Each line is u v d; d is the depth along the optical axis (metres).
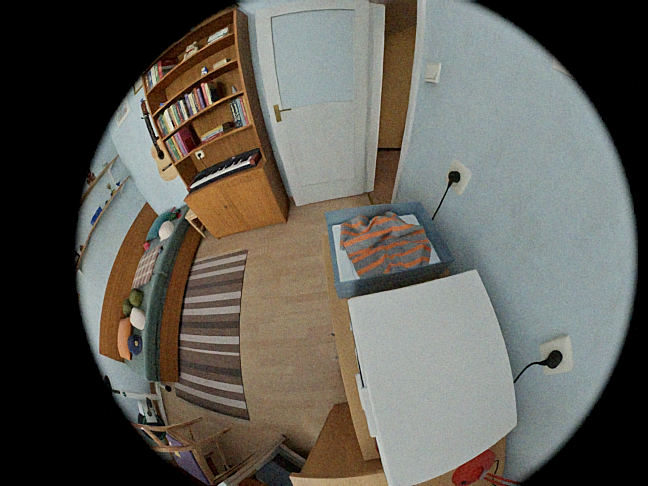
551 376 0.113
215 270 1.239
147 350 0.387
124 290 0.470
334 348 0.961
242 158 1.001
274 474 0.257
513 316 0.273
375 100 0.952
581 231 0.092
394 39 0.825
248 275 1.232
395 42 0.872
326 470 0.170
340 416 0.569
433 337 0.246
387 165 2.212
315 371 0.873
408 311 0.274
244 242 1.426
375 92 0.888
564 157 0.085
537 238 0.201
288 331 1.009
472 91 0.208
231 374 0.778
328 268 0.518
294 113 0.884
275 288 1.179
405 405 0.185
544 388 0.117
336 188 1.627
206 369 0.749
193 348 0.816
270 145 1.129
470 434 0.129
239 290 1.148
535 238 0.206
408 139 0.602
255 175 1.013
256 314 1.058
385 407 0.185
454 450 0.115
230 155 1.062
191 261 1.226
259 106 0.789
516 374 0.223
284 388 0.790
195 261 1.292
